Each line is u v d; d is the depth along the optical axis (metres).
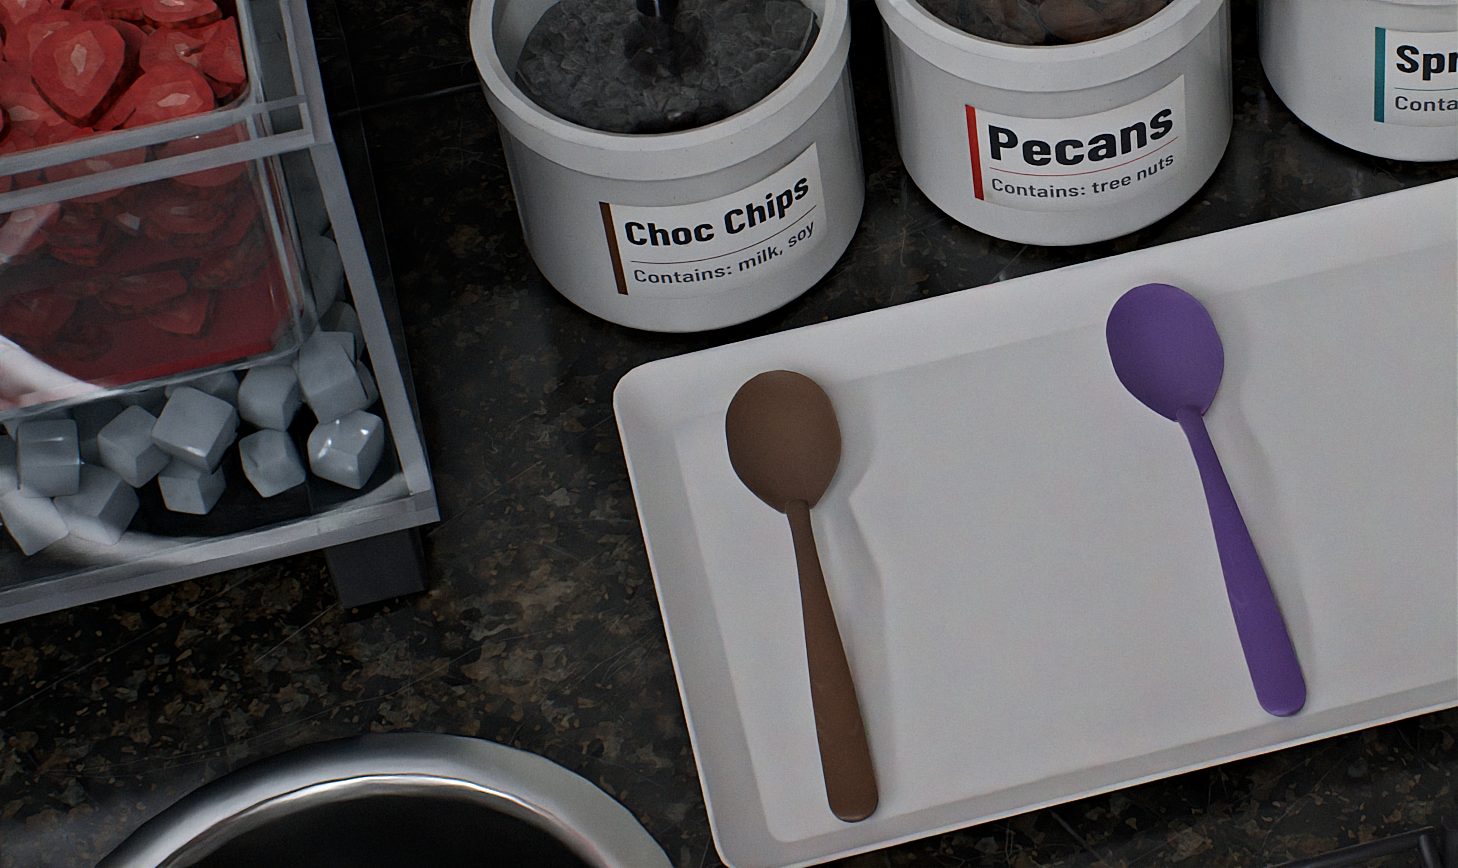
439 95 1.229
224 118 0.963
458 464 1.142
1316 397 1.139
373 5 1.198
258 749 1.085
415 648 1.103
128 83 1.035
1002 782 1.064
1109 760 1.066
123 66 1.024
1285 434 1.132
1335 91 1.181
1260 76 1.222
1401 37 1.152
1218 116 1.179
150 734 1.089
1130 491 1.121
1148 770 1.058
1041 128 1.138
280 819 1.073
